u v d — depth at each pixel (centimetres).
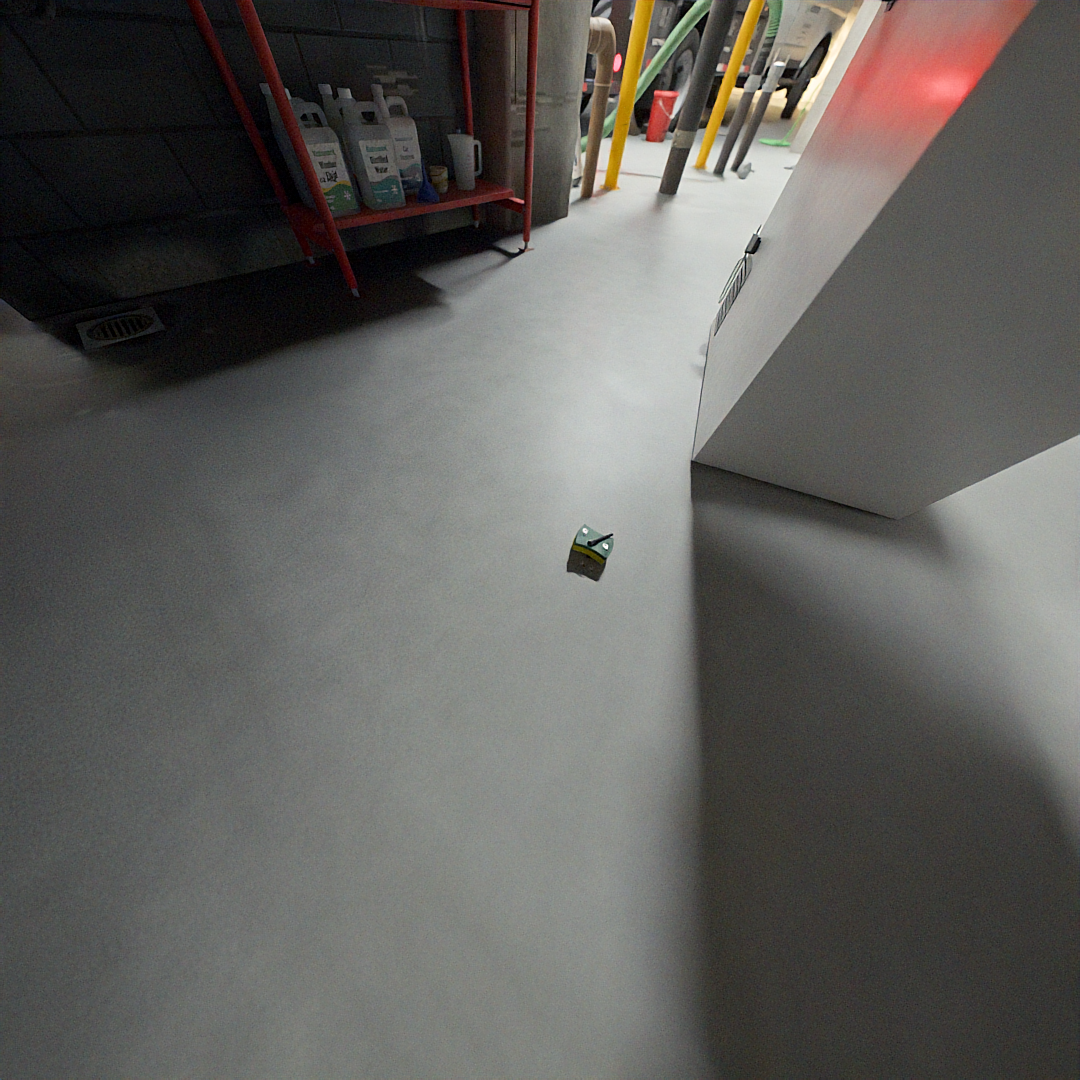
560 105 162.1
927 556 72.5
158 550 65.7
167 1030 34.5
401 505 74.4
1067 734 53.8
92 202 105.4
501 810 45.6
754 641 60.3
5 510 69.4
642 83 253.8
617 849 43.8
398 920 39.5
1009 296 43.4
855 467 70.2
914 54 47.6
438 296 135.6
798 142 387.9
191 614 58.8
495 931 39.3
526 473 81.6
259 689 52.6
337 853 42.5
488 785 47.0
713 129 293.4
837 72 343.4
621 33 341.0
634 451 87.7
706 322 132.3
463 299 135.0
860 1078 34.6
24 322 111.3
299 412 91.0
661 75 382.7
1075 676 59.1
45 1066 33.1
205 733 49.1
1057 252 39.3
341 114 128.9
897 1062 35.3
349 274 124.4
